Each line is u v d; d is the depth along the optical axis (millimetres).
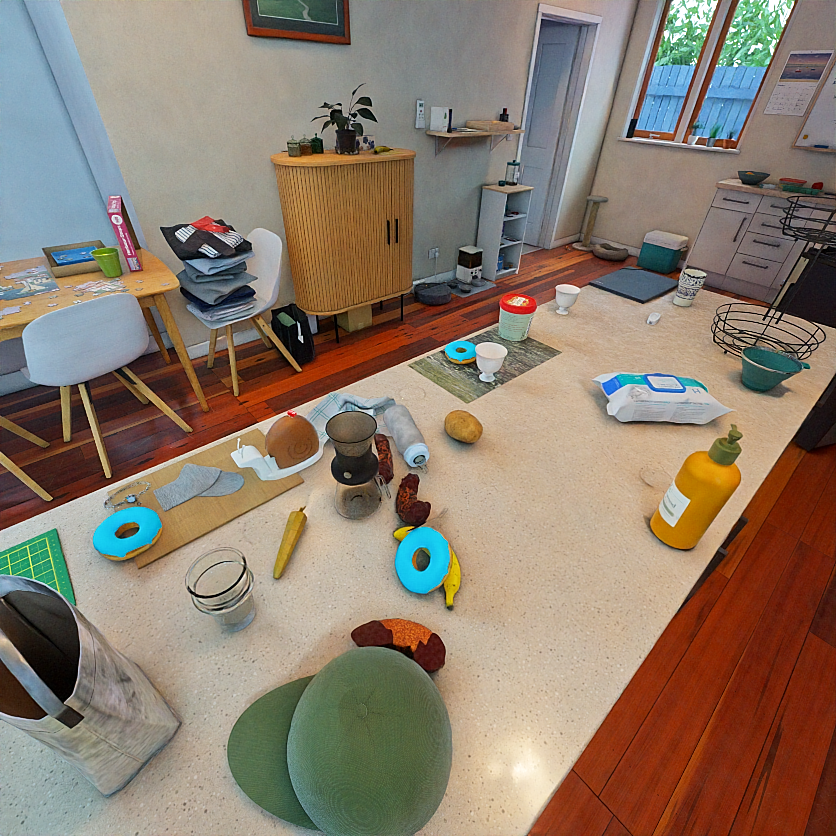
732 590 1667
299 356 2813
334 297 2879
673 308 1571
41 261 2166
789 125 3652
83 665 361
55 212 2793
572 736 523
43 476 2013
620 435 983
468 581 682
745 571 1735
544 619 637
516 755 506
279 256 2399
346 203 2605
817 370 1248
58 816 452
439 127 3174
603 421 1022
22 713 413
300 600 648
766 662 1459
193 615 625
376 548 724
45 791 468
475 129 3370
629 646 610
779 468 2224
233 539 729
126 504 766
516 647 604
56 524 741
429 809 448
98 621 613
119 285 1953
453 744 513
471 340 1320
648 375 1037
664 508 735
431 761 451
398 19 2713
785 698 1374
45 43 2316
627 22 4110
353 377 2769
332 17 2455
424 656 559
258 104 2434
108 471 2009
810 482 2150
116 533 705
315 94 2605
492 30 3192
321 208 2521
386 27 2688
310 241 2620
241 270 2286
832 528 1924
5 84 2401
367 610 639
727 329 1415
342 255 2759
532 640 612
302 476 849
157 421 2357
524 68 3560
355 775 411
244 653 586
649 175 4576
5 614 438
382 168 2648
